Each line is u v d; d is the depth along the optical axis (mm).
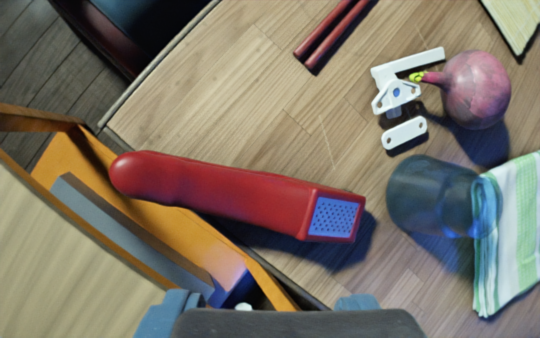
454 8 363
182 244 850
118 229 715
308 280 336
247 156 315
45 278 260
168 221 839
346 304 107
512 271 388
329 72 329
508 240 386
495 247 360
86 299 270
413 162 357
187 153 302
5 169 249
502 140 391
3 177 248
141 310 283
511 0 376
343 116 335
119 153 943
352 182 341
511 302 418
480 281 383
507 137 393
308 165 329
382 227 352
